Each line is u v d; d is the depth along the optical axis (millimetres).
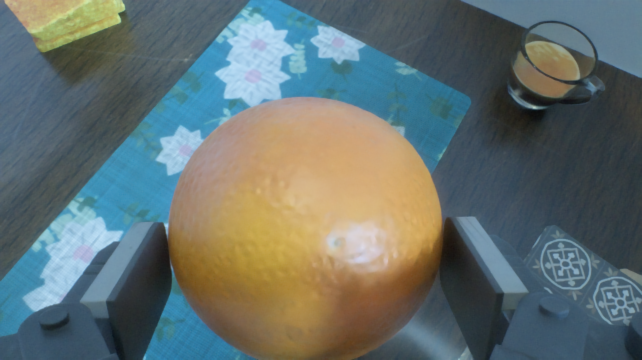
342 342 110
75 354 79
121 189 396
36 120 419
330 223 100
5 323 349
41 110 423
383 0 496
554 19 469
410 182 112
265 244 101
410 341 361
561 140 440
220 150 116
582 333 83
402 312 114
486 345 102
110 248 121
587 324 86
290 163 105
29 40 453
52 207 388
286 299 103
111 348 96
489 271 103
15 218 383
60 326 85
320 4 490
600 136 444
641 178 429
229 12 479
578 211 412
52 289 360
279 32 470
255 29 470
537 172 425
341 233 101
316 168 104
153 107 431
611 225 408
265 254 101
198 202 113
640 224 410
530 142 437
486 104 451
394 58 467
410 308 117
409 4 496
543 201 414
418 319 368
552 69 423
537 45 433
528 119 447
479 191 415
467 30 486
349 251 101
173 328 354
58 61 445
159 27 467
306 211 101
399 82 454
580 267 390
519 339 82
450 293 127
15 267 365
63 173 401
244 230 103
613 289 383
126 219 386
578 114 453
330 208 101
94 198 391
